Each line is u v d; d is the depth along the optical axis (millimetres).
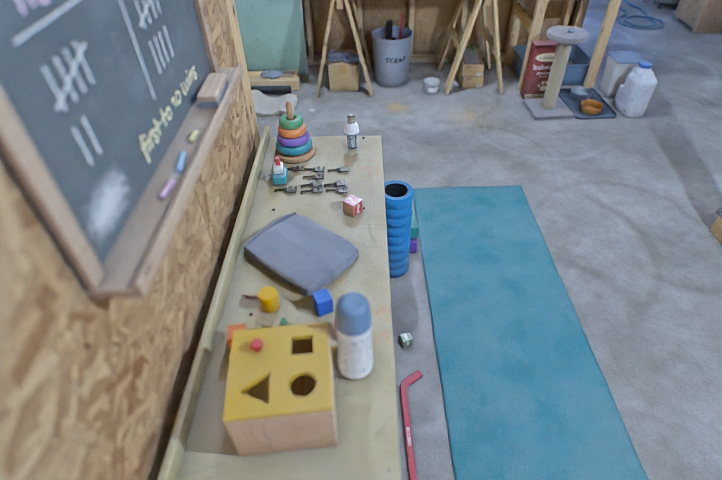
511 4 3706
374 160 1483
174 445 786
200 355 914
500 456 1559
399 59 3451
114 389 677
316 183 1382
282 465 803
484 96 3465
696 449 1569
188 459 813
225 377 929
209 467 803
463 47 3251
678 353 1840
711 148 2904
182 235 932
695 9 4279
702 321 1950
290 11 3526
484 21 3563
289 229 1198
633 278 2131
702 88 3500
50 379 542
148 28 785
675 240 2308
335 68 3446
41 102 524
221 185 1184
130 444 719
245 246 1163
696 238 2316
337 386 910
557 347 1864
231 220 1266
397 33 3580
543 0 3100
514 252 2260
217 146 1157
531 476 1511
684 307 2005
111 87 668
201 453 820
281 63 3751
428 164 2828
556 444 1584
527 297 2054
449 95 3486
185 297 942
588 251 2262
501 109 3315
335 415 837
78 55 593
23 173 483
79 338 597
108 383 661
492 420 1649
